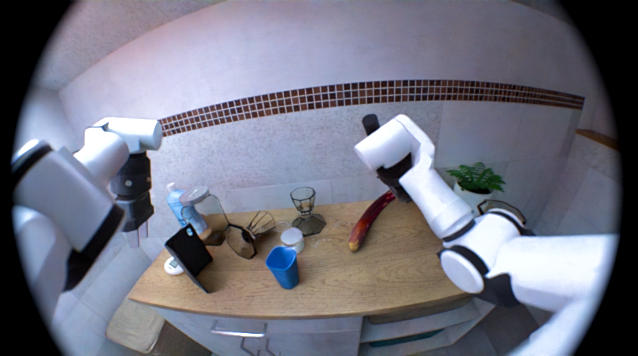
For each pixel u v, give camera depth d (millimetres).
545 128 543
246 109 549
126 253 801
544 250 138
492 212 248
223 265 511
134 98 512
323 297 403
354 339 516
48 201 91
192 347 760
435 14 406
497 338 750
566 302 96
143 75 477
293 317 376
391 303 366
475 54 451
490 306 528
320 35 453
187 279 469
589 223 488
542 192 711
